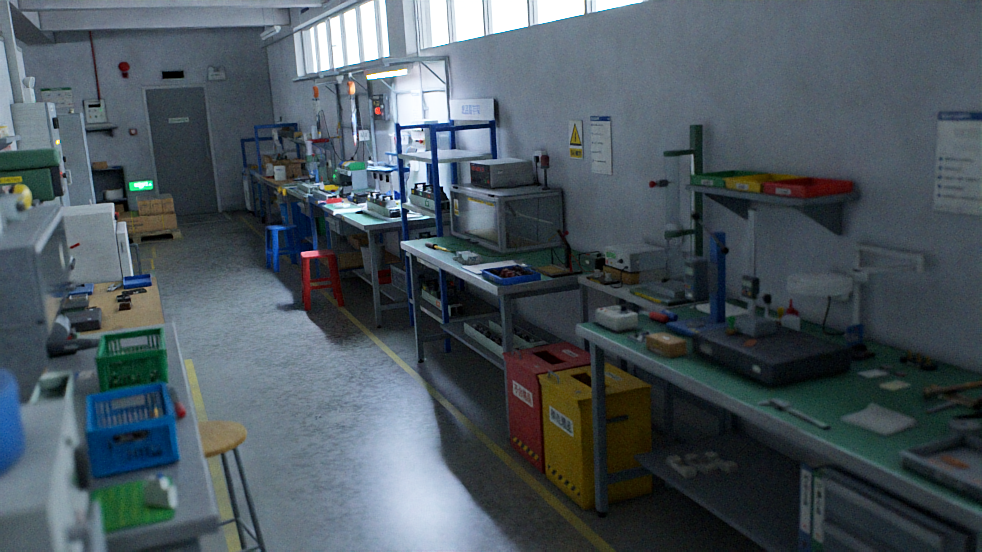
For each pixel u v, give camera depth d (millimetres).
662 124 3997
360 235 9179
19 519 1147
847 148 2984
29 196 2666
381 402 5004
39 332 1993
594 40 4466
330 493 3881
